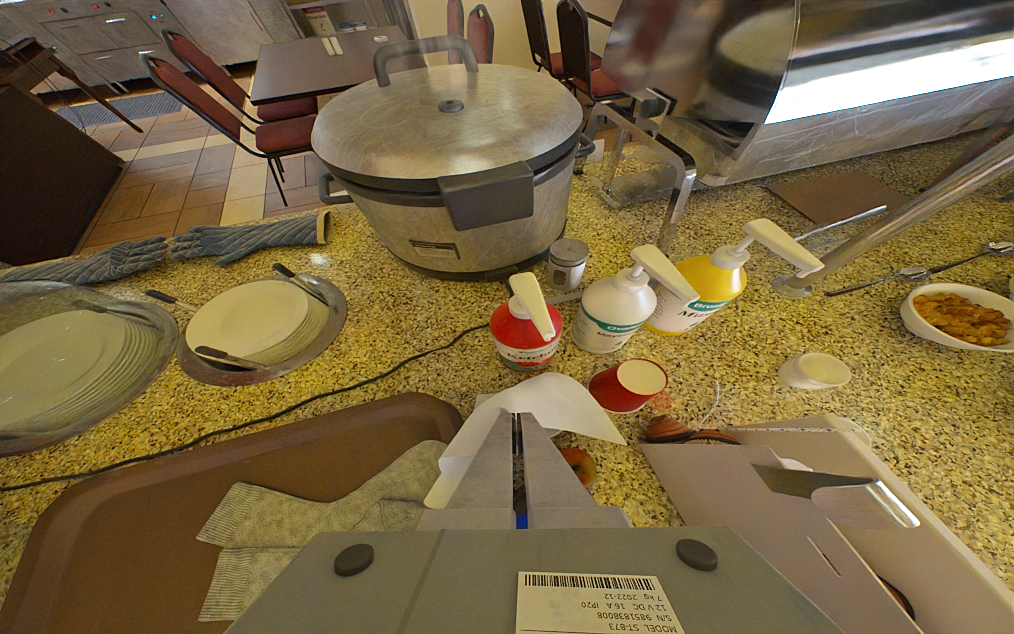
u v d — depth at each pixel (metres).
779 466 0.186
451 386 0.485
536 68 2.846
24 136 2.060
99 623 0.293
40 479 0.442
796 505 0.185
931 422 0.416
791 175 0.734
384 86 0.431
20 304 0.642
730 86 0.379
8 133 1.983
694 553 0.052
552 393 0.259
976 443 0.399
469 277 0.568
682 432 0.373
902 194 0.674
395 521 0.298
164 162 2.725
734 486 0.240
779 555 0.219
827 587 0.187
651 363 0.379
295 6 3.407
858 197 0.672
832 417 0.251
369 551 0.053
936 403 0.429
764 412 0.435
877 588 0.154
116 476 0.351
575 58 1.945
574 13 1.709
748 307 0.534
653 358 0.491
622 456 0.414
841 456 0.247
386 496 0.331
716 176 0.510
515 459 0.420
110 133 3.137
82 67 3.415
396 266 0.640
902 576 0.231
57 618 0.296
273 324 0.546
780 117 0.359
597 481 0.399
